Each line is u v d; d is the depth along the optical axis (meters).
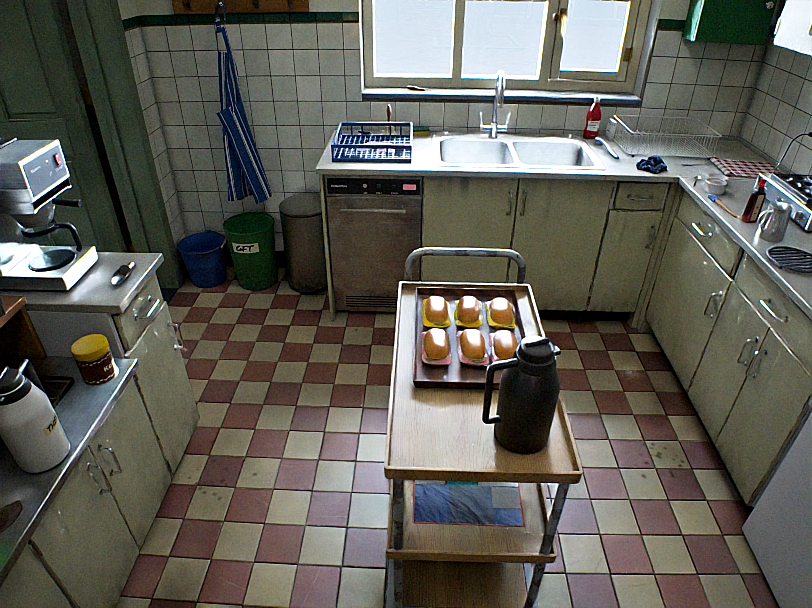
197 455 2.273
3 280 1.630
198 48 2.817
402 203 2.669
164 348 1.956
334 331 2.993
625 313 3.043
